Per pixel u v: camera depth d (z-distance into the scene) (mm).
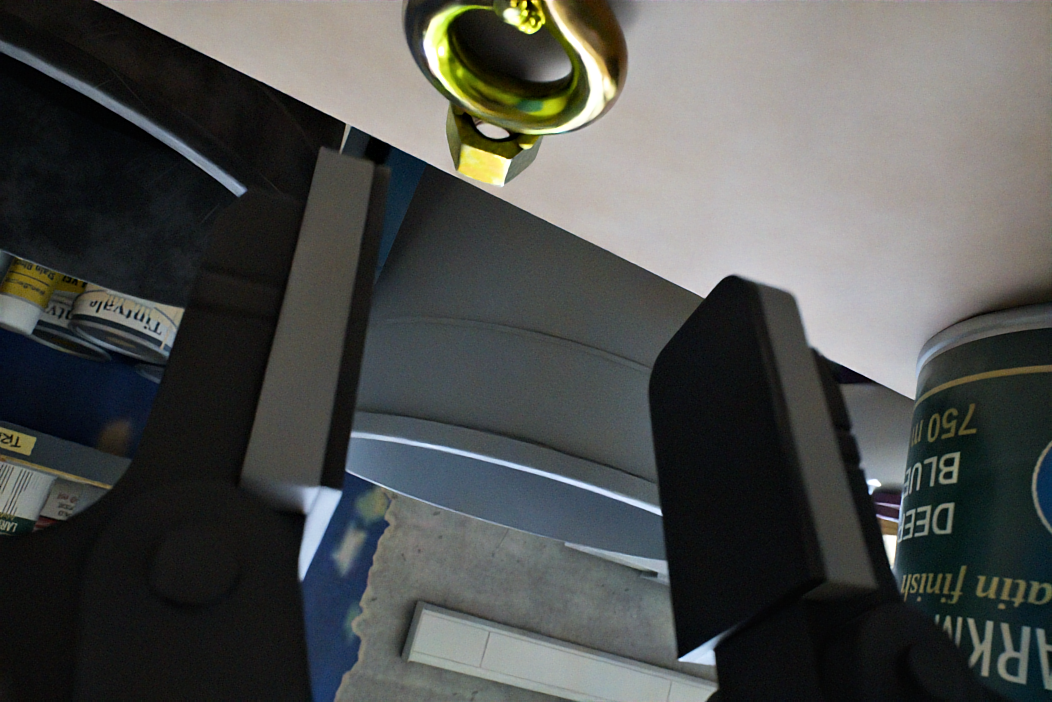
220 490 52
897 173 177
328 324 64
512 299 371
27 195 486
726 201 204
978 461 209
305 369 60
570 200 224
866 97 158
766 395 80
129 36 283
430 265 399
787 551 72
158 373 1501
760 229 213
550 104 164
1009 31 135
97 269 499
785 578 71
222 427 60
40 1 267
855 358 273
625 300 375
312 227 69
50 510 1403
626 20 155
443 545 1844
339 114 213
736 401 85
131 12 195
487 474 570
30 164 486
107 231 502
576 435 350
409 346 380
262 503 52
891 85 153
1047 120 151
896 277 217
